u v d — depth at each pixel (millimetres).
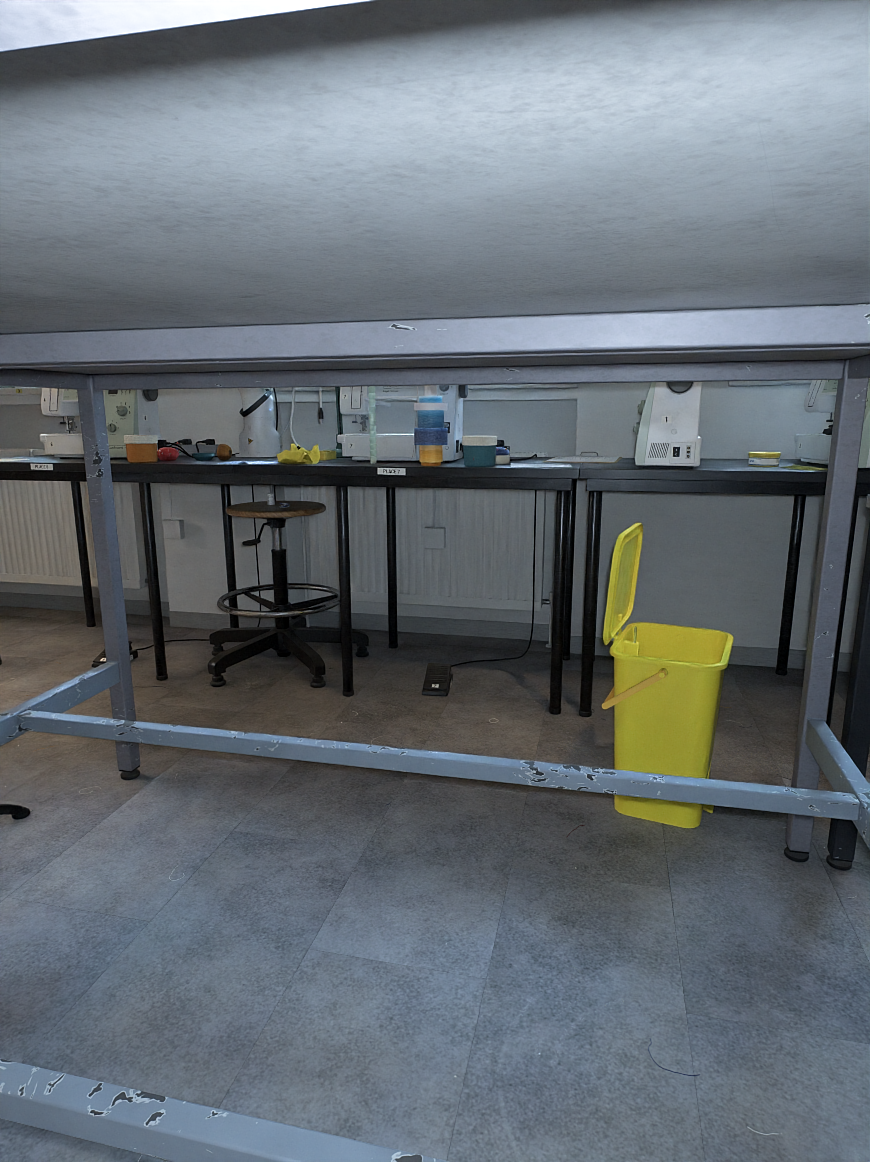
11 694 2397
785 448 2470
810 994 1141
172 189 319
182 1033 1073
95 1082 648
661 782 1178
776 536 2537
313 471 2197
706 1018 1096
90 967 1202
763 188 320
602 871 1451
